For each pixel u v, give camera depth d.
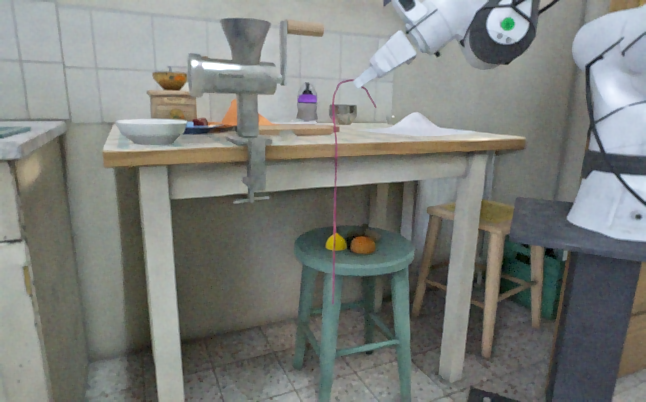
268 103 1.368
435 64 1.624
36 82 1.087
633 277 0.748
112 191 1.228
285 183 0.887
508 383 1.258
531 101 1.897
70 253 1.144
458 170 1.092
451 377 1.245
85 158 1.179
